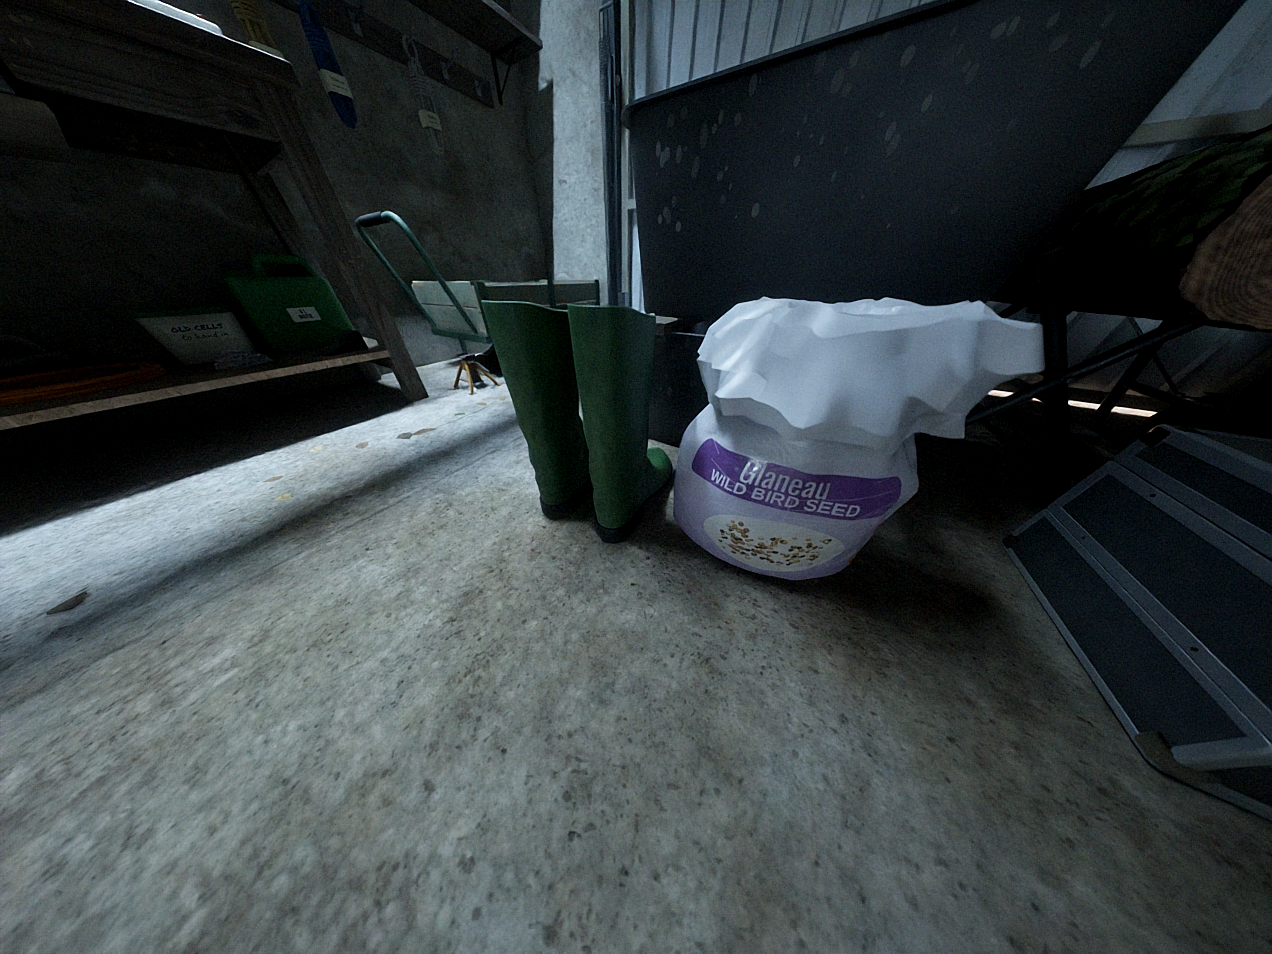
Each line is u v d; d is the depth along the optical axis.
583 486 0.553
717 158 0.404
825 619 0.370
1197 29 0.218
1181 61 0.229
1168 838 0.223
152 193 0.741
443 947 0.187
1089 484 0.377
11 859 0.213
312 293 0.886
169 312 0.697
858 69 0.304
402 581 0.417
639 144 0.442
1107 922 0.193
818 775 0.254
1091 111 0.254
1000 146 0.287
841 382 0.219
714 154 0.403
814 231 0.396
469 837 0.225
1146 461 0.330
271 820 0.231
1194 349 0.835
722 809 0.238
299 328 0.883
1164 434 0.321
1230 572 0.249
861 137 0.329
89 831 0.225
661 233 0.498
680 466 0.417
